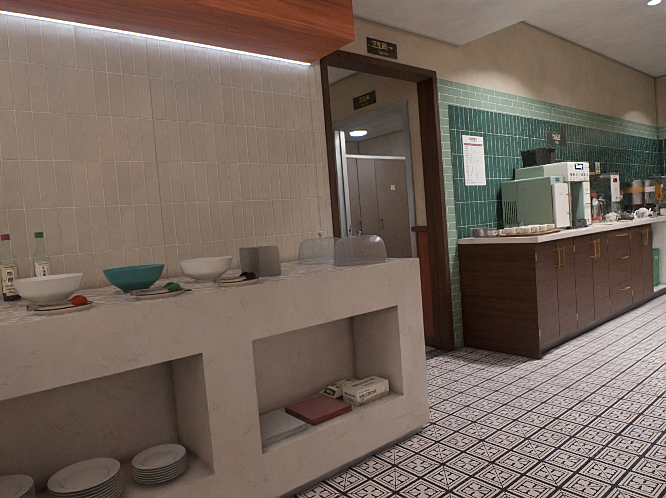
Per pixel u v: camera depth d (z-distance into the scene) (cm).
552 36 497.8
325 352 246.9
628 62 618.2
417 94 387.5
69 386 171.7
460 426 245.5
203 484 166.5
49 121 206.1
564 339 379.3
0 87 194.4
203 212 251.4
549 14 445.9
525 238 342.3
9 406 159.8
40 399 165.8
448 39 376.1
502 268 359.2
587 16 456.0
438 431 241.9
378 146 790.0
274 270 210.2
